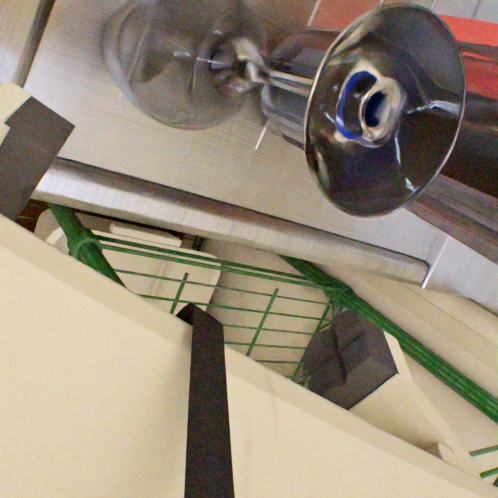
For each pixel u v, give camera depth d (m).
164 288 1.169
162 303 1.167
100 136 0.345
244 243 0.435
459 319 0.709
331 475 0.054
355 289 0.861
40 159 0.078
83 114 0.332
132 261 1.131
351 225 0.513
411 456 0.069
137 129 0.357
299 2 0.380
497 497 0.078
